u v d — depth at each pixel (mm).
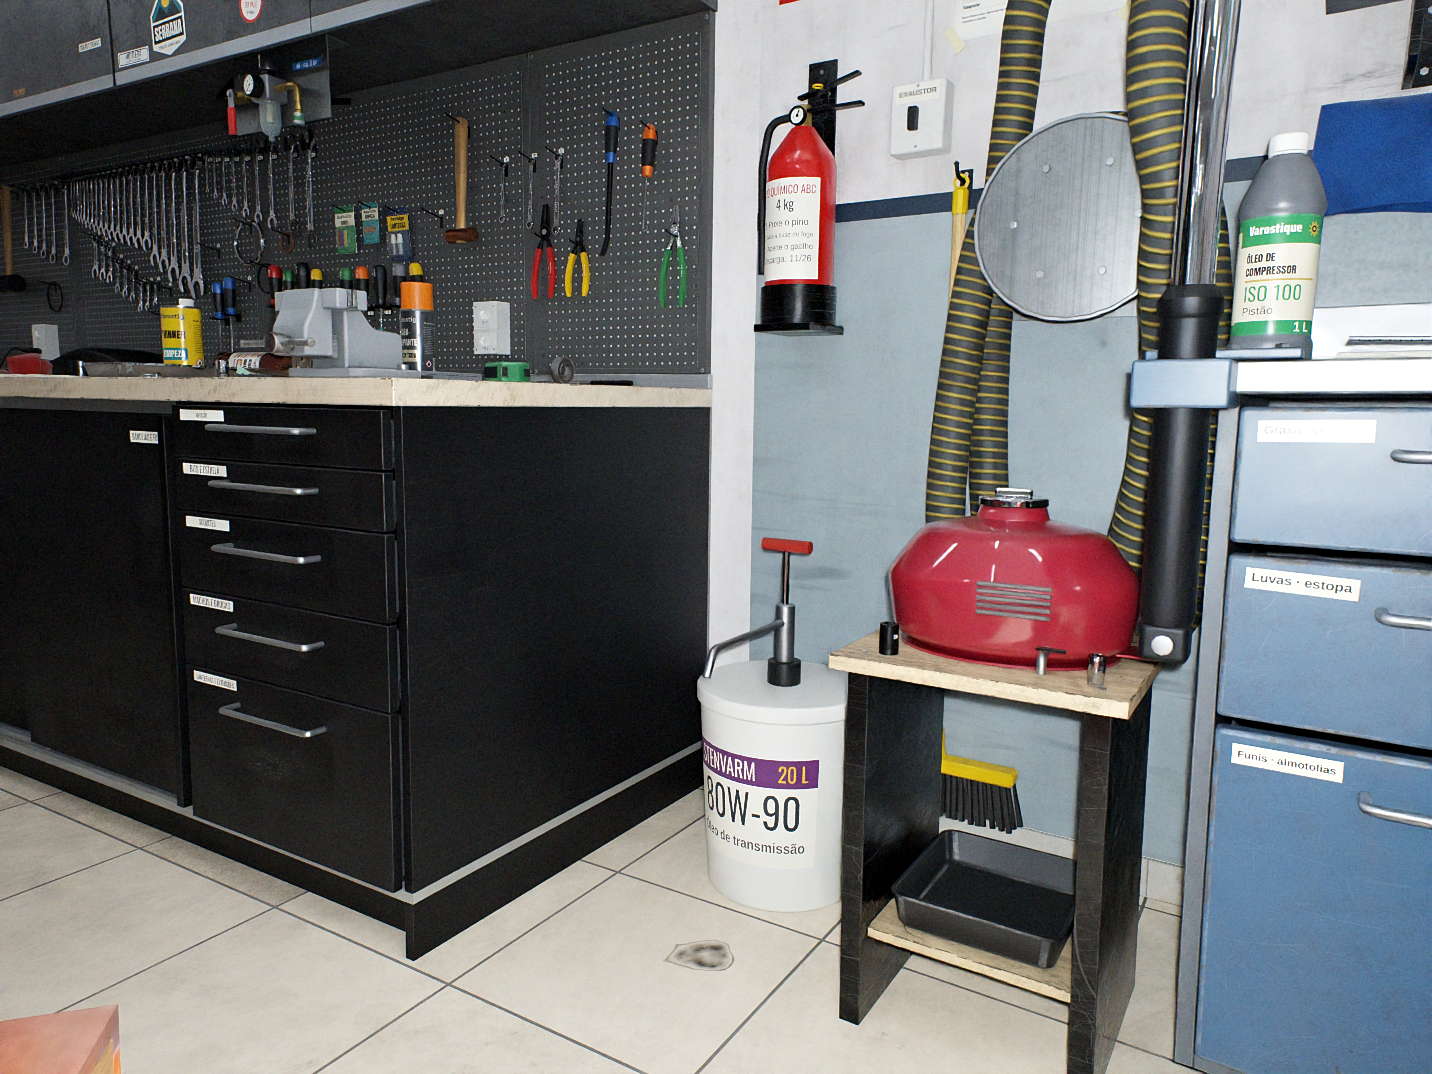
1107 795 1158
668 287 2117
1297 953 1089
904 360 1877
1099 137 1470
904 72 1824
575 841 1824
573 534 1750
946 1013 1399
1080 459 1725
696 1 1964
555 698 1743
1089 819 1171
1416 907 1028
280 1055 1301
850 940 1359
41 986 1455
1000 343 1710
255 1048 1315
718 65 2027
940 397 1692
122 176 3150
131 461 1804
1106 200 1473
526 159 2290
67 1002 1417
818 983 1464
